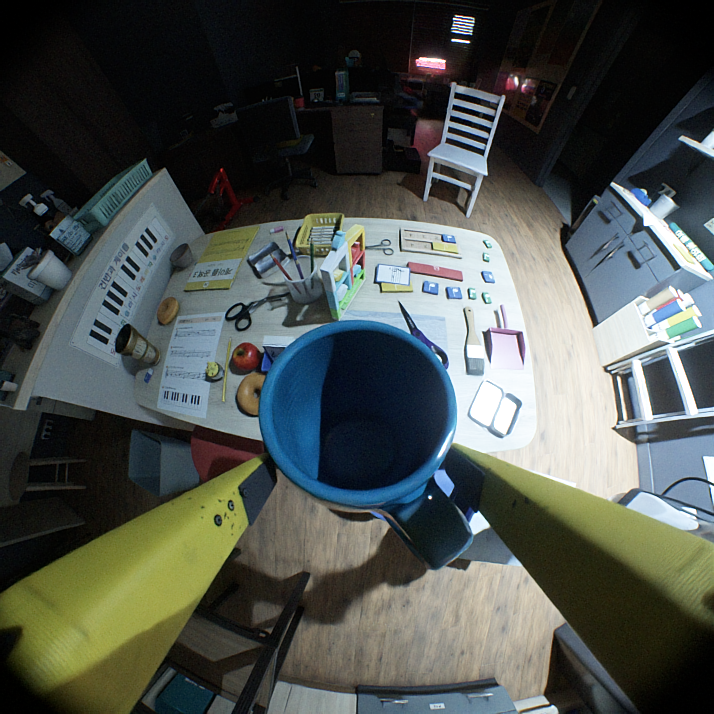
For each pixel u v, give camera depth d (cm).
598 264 99.9
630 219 64.0
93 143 63.9
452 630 56.0
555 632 43.8
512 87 146.9
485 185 175.0
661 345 60.4
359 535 83.8
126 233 43.6
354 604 67.6
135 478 65.7
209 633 28.3
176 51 62.6
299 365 11.5
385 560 77.9
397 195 161.3
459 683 40.2
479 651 47.8
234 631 29.4
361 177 174.6
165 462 69.5
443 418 9.0
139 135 93.6
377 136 132.9
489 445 45.4
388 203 156.7
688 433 46.8
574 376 103.0
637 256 65.3
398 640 56.2
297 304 59.9
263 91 116.7
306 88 119.4
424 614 62.4
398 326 56.4
